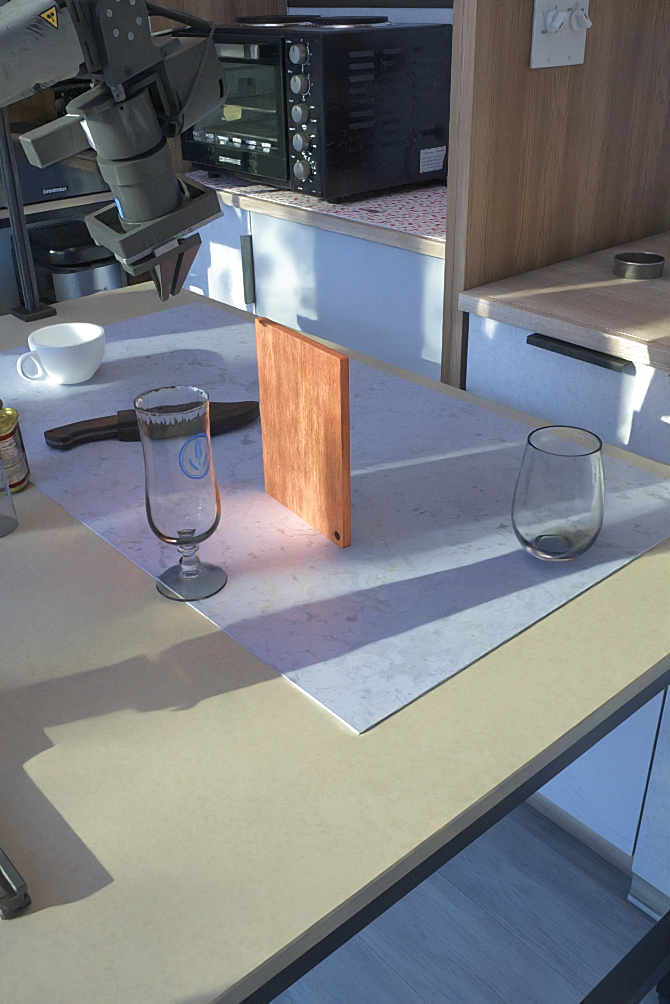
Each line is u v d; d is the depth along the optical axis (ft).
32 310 5.446
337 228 5.855
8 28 2.132
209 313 5.429
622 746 4.652
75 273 7.133
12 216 5.191
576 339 3.995
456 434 3.927
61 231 7.409
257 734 2.397
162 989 1.788
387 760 2.308
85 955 1.854
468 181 4.213
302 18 6.459
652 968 3.904
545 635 2.732
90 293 7.274
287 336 3.043
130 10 2.307
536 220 4.618
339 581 2.986
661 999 4.499
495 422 4.024
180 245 2.680
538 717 2.430
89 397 4.360
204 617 2.843
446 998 4.572
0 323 5.377
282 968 1.882
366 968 4.723
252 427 4.029
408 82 6.093
